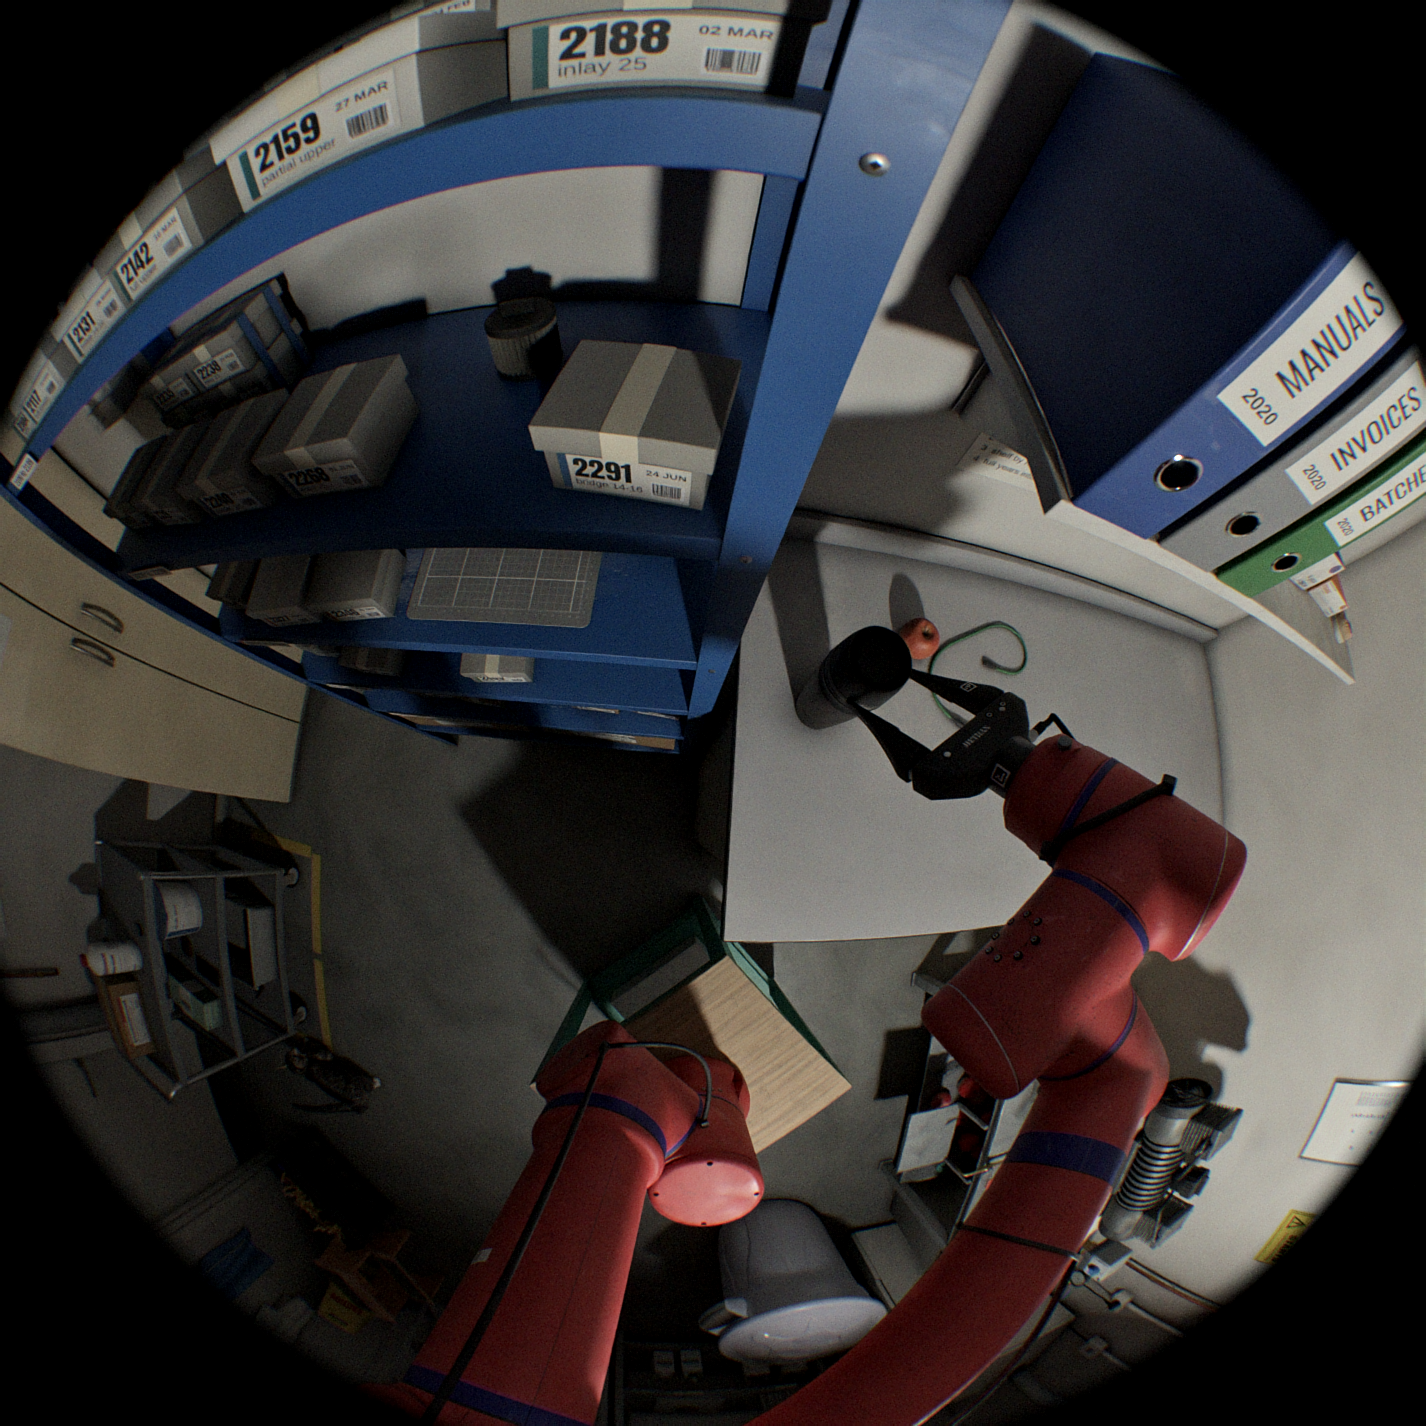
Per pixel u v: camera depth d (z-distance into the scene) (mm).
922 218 240
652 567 559
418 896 1347
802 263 111
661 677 788
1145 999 873
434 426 297
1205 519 187
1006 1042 205
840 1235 1157
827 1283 680
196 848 971
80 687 358
